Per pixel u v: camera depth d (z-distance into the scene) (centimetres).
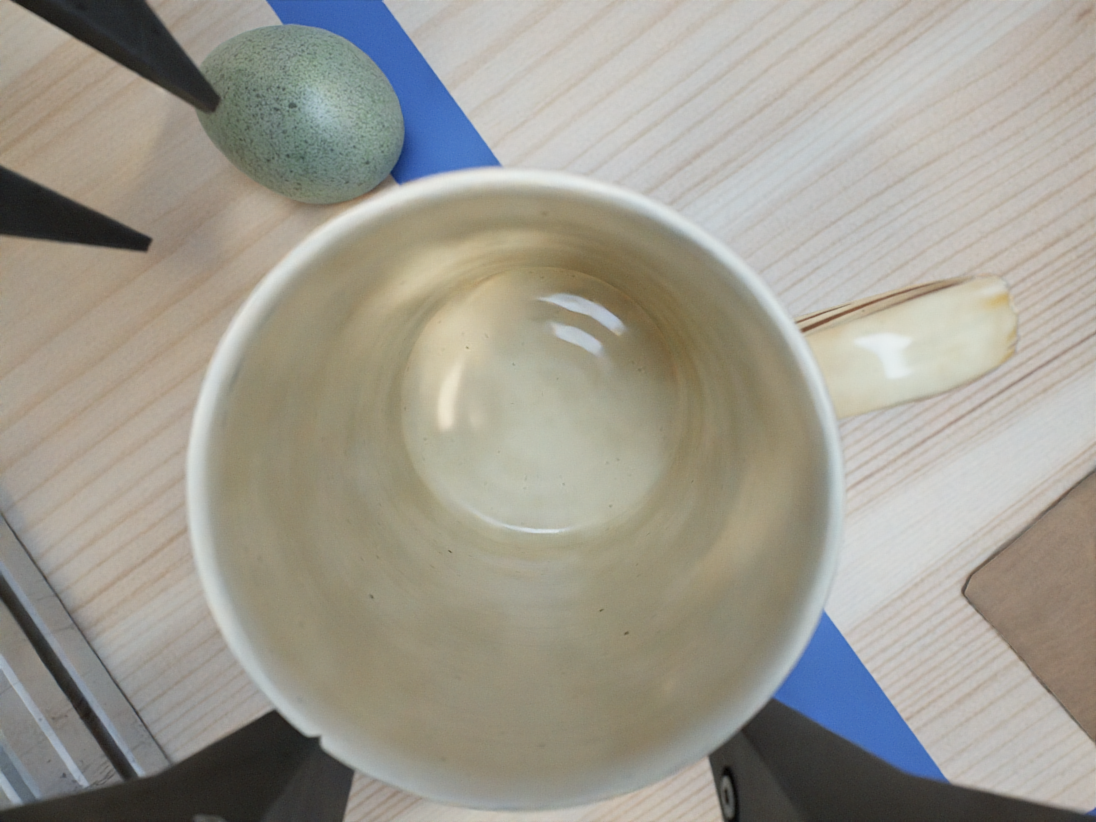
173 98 28.8
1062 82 27.2
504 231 11.3
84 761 25.1
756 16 27.8
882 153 27.5
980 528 27.2
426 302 16.1
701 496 15.0
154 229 28.8
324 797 9.8
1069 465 27.1
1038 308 27.2
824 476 9.1
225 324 28.7
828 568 9.1
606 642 13.2
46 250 29.0
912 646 27.3
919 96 27.4
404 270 11.9
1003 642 27.1
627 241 10.1
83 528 28.9
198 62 28.8
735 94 27.8
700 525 14.2
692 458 16.6
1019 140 27.3
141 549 28.7
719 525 13.2
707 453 15.3
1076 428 27.1
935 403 27.3
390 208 8.6
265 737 9.5
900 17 27.5
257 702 28.4
